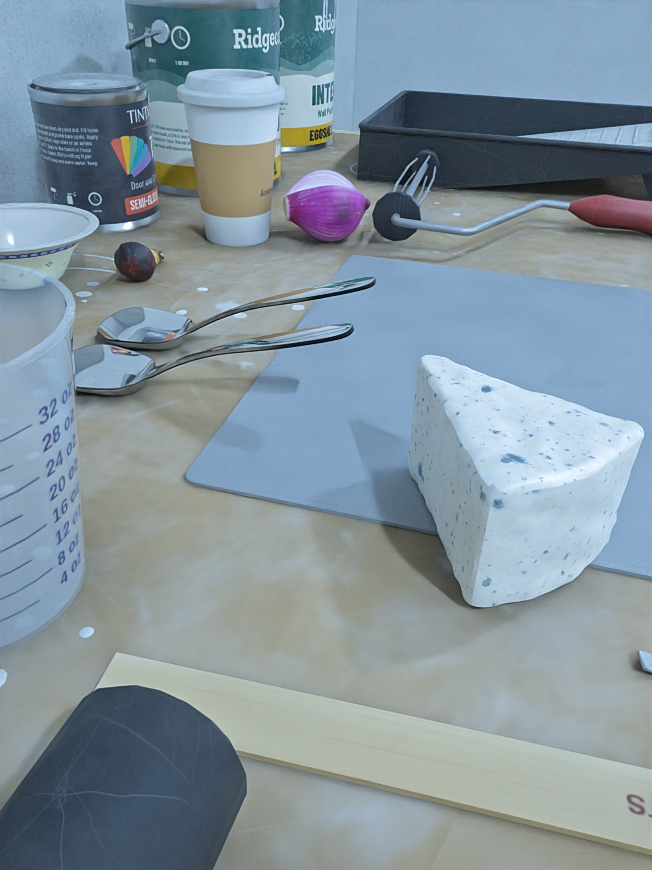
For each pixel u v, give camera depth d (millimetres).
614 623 304
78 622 297
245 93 605
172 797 185
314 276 627
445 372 336
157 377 470
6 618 274
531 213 801
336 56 1818
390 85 2001
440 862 222
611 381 476
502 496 269
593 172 823
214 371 479
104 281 604
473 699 271
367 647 290
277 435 413
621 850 226
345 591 315
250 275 625
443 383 328
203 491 371
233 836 227
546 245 711
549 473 274
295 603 308
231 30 737
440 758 247
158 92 772
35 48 763
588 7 1783
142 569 323
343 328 389
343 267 640
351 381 468
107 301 570
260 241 694
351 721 258
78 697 267
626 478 311
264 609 305
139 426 421
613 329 545
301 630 296
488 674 280
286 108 984
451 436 306
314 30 948
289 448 402
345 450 402
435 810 235
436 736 254
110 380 460
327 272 635
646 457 403
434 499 345
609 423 304
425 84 1975
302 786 241
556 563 302
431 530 347
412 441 372
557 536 289
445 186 876
